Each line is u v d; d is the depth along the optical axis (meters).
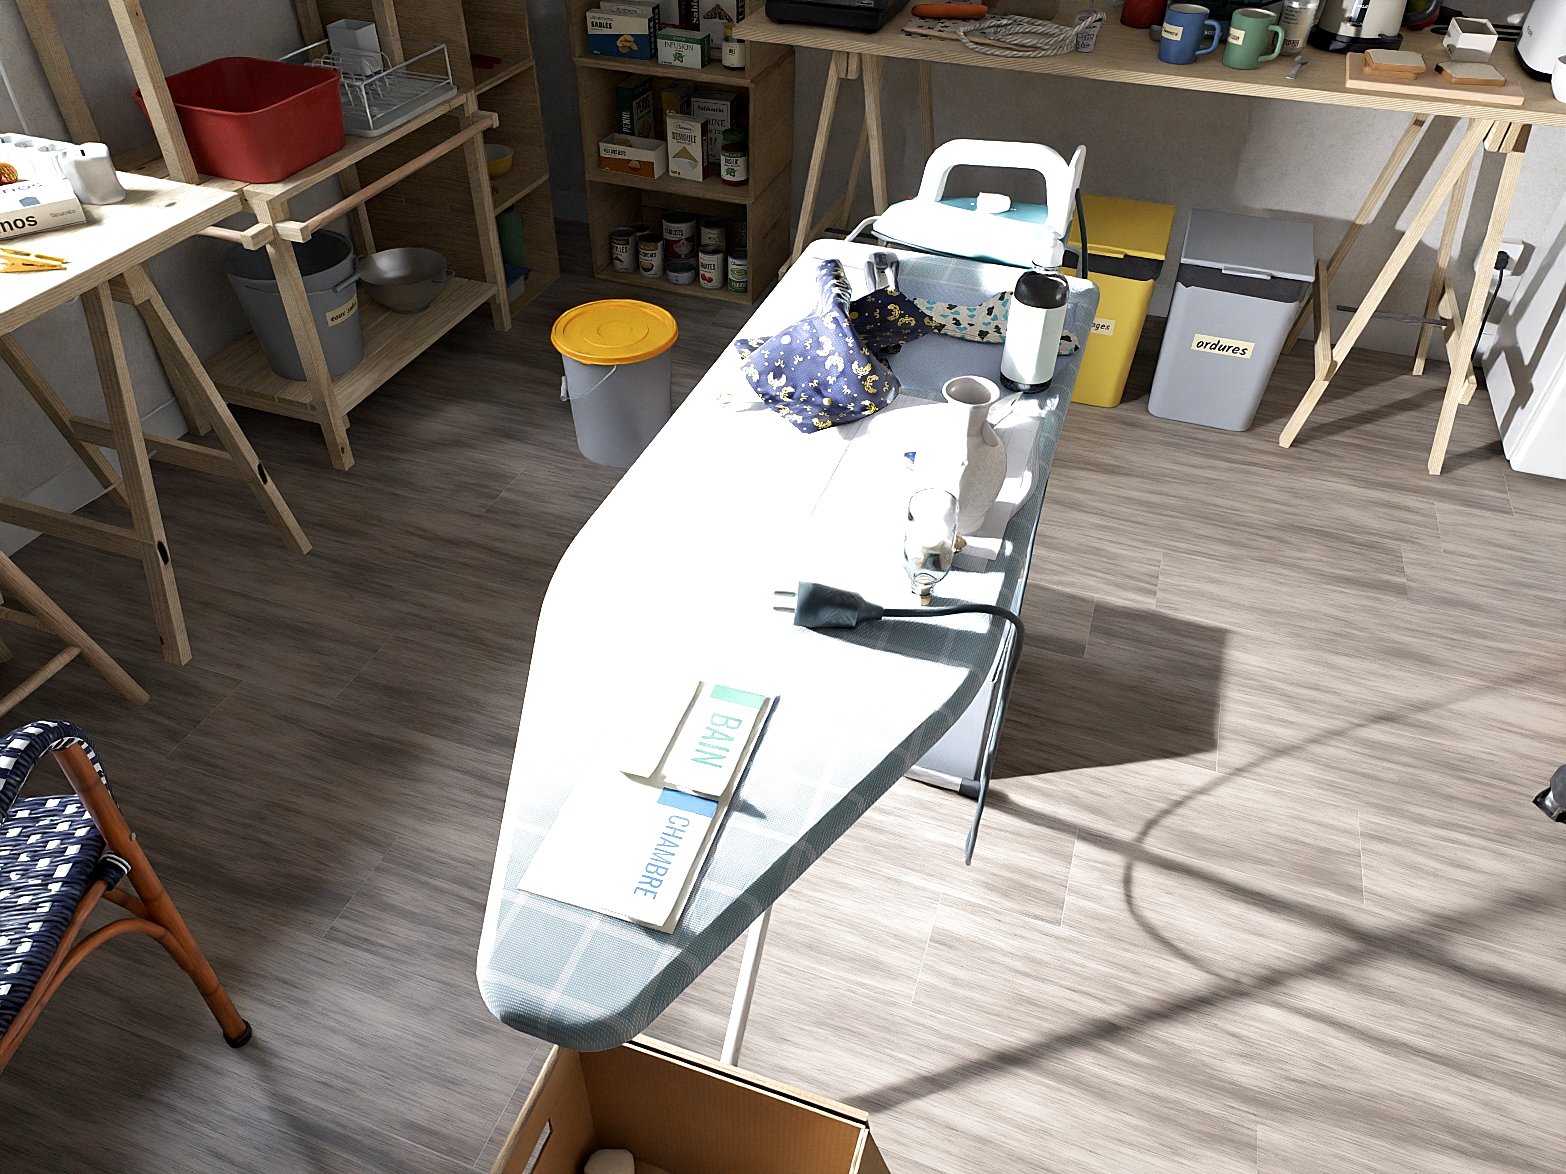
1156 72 2.192
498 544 2.303
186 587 2.185
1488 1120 1.434
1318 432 2.675
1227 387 2.604
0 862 1.169
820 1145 1.175
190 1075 1.453
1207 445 2.625
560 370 2.853
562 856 0.709
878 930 1.625
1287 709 1.976
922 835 1.755
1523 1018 1.540
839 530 0.974
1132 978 1.573
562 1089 1.202
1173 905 1.665
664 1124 1.276
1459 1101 1.451
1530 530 2.388
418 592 2.184
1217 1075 1.470
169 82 2.196
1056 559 2.291
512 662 2.038
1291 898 1.678
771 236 3.171
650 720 0.798
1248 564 2.287
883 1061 1.476
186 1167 1.367
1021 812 1.793
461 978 1.559
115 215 1.735
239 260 2.468
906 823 1.772
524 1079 1.452
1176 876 1.704
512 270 3.120
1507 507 2.450
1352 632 2.133
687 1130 1.265
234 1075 1.453
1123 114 2.847
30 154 1.829
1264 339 2.502
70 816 1.210
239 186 2.145
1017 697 1.988
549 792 0.749
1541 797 1.781
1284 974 1.583
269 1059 1.469
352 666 2.025
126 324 2.393
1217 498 2.463
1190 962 1.594
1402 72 2.114
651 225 3.464
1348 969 1.591
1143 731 1.930
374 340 2.672
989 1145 1.397
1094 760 1.879
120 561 2.243
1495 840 1.767
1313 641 2.112
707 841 0.719
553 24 3.215
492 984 0.645
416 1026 1.505
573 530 2.342
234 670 2.013
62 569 2.222
